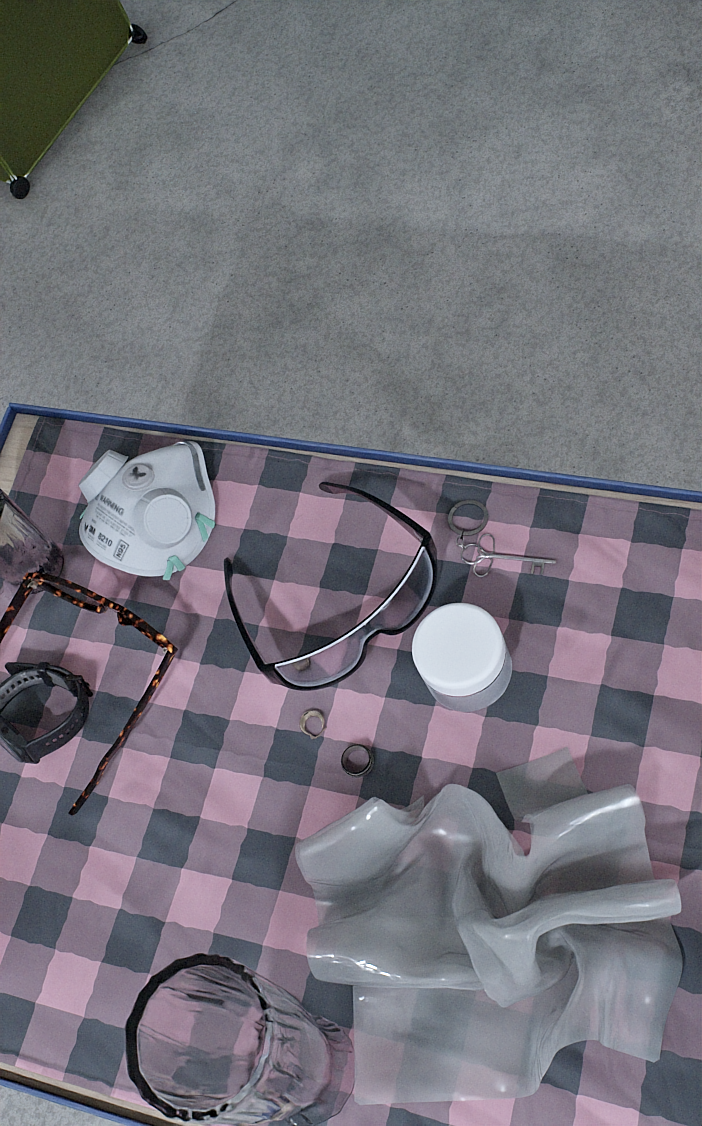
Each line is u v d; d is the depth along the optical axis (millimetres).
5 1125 1693
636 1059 811
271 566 1012
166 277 2212
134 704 991
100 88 2436
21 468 1106
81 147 2384
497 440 1938
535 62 2219
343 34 2349
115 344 2179
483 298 2047
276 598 1000
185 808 947
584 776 890
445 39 2287
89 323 2210
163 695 988
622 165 2090
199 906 915
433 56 2278
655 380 1918
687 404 1890
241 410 2066
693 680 900
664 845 859
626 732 896
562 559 959
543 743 906
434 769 916
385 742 932
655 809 870
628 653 918
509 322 2018
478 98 2215
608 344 1961
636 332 1959
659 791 874
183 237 2240
